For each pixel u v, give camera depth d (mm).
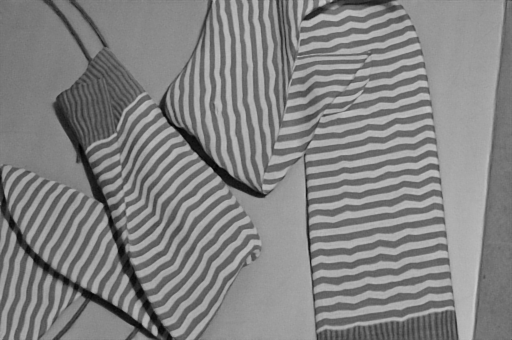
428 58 574
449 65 572
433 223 544
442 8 583
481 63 572
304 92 559
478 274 537
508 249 1285
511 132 1331
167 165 548
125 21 590
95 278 533
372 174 553
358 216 545
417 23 581
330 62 560
